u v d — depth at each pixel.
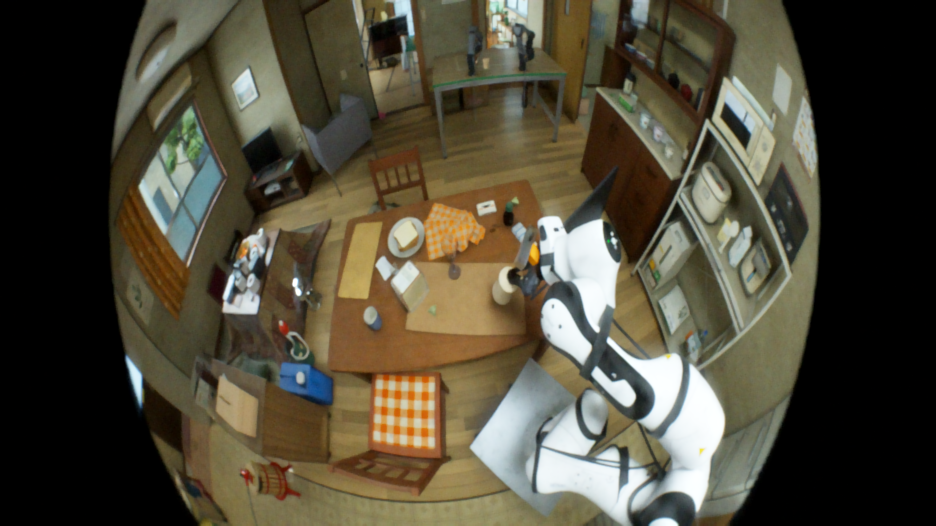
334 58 2.767
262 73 1.785
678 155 1.164
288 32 1.929
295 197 2.542
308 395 1.032
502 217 1.200
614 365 0.242
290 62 2.064
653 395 0.186
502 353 1.446
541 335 0.837
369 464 0.632
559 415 0.473
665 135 1.301
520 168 2.486
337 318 0.938
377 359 0.831
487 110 3.285
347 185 2.629
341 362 0.817
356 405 1.264
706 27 0.622
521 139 2.798
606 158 1.836
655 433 0.171
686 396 0.152
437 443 0.831
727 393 0.518
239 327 1.355
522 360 1.400
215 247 1.583
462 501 0.902
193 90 1.041
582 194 2.188
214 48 1.206
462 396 1.305
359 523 0.750
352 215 2.322
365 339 0.881
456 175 2.510
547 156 2.572
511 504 0.861
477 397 1.293
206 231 1.434
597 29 2.918
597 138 1.924
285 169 2.299
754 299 0.410
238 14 1.196
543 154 2.598
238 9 1.160
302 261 1.984
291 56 2.071
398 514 0.836
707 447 0.082
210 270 1.436
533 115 3.125
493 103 3.403
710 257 0.737
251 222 2.400
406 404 0.941
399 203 2.351
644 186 1.365
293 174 2.331
